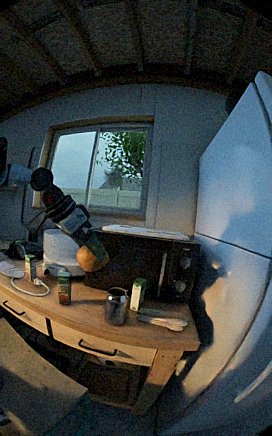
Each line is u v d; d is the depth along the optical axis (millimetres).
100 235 583
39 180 240
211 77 776
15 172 207
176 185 916
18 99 1166
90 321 395
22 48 419
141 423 315
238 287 308
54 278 641
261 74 129
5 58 422
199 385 264
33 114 1147
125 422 324
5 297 485
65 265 638
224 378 184
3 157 172
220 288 412
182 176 907
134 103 956
